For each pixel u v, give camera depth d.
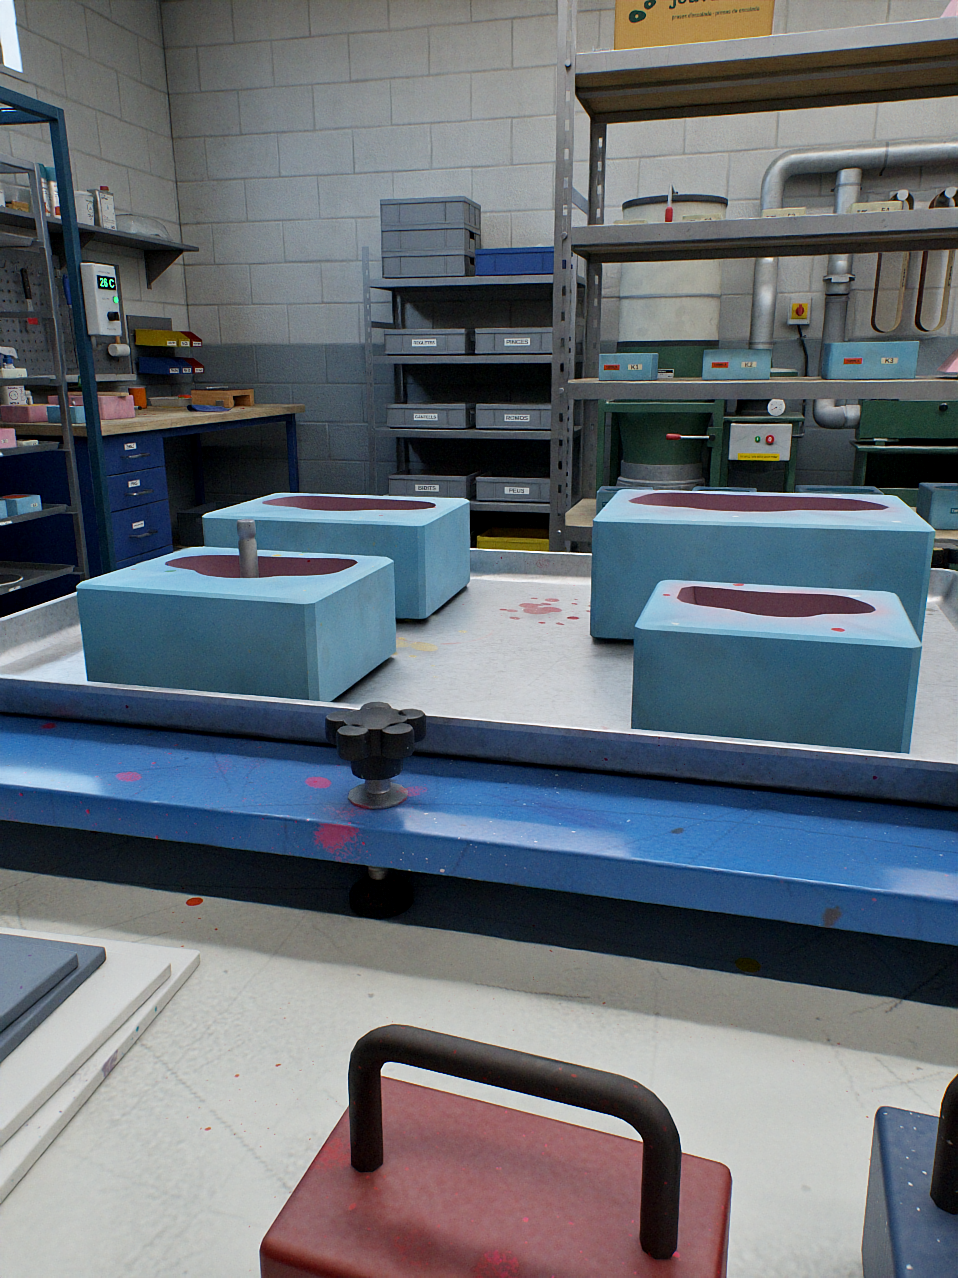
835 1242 0.271
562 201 1.982
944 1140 0.221
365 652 0.566
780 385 1.969
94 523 3.688
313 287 5.151
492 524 5.233
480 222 4.753
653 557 0.619
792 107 2.224
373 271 5.049
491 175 4.783
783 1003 0.368
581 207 2.269
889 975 0.385
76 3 4.402
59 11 4.301
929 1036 0.351
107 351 4.725
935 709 0.521
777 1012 0.363
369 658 0.572
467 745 0.455
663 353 4.243
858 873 0.360
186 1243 0.272
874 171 4.374
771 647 0.444
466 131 4.762
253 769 0.453
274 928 0.417
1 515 3.162
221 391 4.810
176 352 5.282
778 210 2.012
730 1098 0.322
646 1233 0.212
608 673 0.582
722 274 4.634
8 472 3.725
